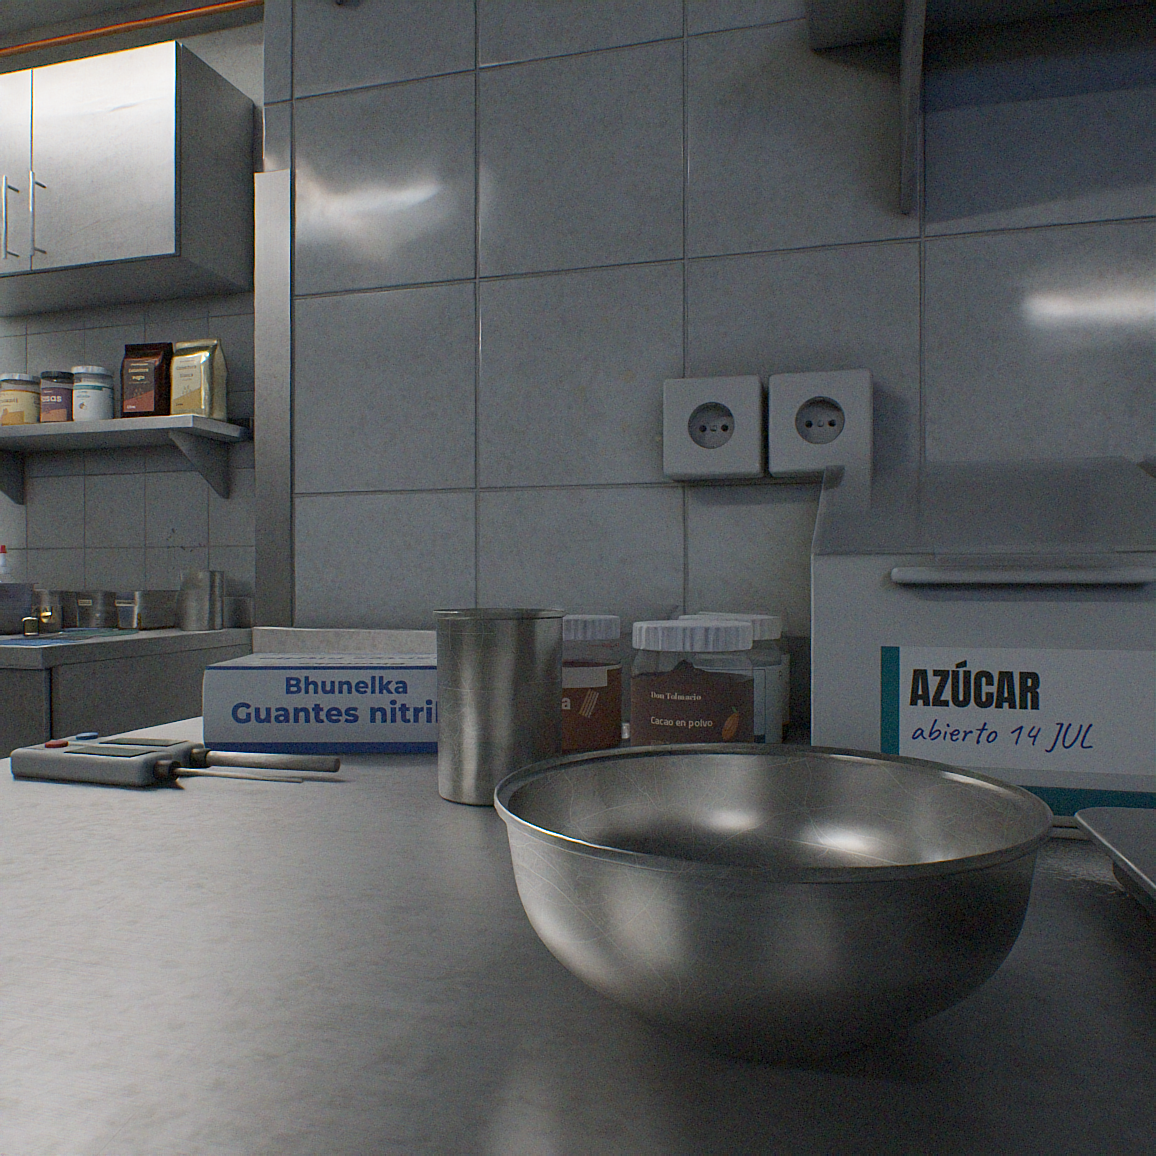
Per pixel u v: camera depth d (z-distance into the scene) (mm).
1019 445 780
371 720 693
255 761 617
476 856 439
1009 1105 229
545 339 892
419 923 353
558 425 889
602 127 875
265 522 974
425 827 490
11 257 2302
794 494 830
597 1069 248
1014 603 469
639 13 865
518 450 900
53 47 2641
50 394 2442
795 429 786
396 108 933
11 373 2468
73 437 2394
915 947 215
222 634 2333
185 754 624
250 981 302
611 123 873
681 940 218
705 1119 224
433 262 923
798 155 827
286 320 966
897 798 332
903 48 750
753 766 360
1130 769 455
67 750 610
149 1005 284
